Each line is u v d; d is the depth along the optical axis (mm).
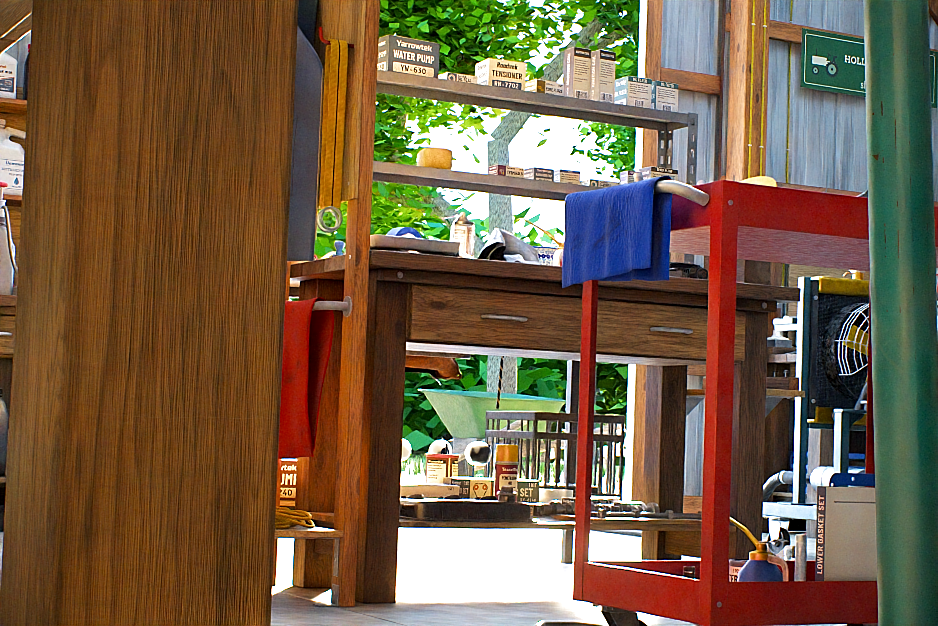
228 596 685
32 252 716
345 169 4274
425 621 3914
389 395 4318
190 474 680
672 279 4628
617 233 3090
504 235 4663
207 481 683
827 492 3073
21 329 724
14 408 726
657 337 4668
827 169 8870
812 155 8829
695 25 8629
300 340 4267
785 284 8736
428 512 4405
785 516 6677
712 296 2980
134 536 668
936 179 9204
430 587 4777
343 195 4275
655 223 3062
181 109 684
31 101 735
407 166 4965
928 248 533
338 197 4226
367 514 4278
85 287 664
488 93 5097
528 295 4490
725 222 2973
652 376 5201
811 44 8803
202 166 687
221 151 691
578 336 4554
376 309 4312
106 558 663
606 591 3223
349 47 4275
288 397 4316
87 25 669
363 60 4248
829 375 6760
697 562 3453
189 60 686
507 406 9525
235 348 690
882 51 541
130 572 667
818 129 8854
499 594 4646
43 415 682
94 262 666
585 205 3197
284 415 4327
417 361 5598
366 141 4242
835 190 8839
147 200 676
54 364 672
